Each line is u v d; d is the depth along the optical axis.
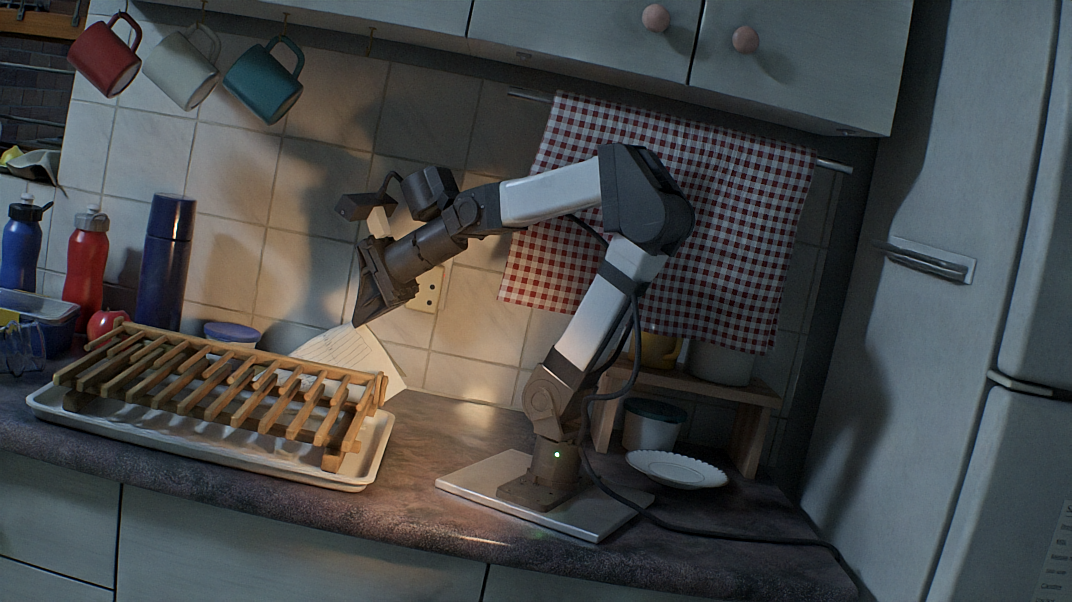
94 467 1.148
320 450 1.331
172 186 1.691
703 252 1.469
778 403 1.608
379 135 1.693
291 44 1.465
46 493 1.179
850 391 1.578
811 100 1.393
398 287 1.443
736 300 1.469
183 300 1.639
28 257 1.568
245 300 1.726
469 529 1.188
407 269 1.435
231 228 1.706
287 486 1.188
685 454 1.706
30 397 1.189
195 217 1.623
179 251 1.597
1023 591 1.129
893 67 1.390
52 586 1.199
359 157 1.697
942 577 1.143
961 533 1.124
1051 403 1.096
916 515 1.255
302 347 1.539
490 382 1.764
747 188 1.445
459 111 1.692
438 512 1.217
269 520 1.194
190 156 1.685
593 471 1.316
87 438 1.171
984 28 1.283
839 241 1.750
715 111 1.708
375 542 1.203
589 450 1.616
